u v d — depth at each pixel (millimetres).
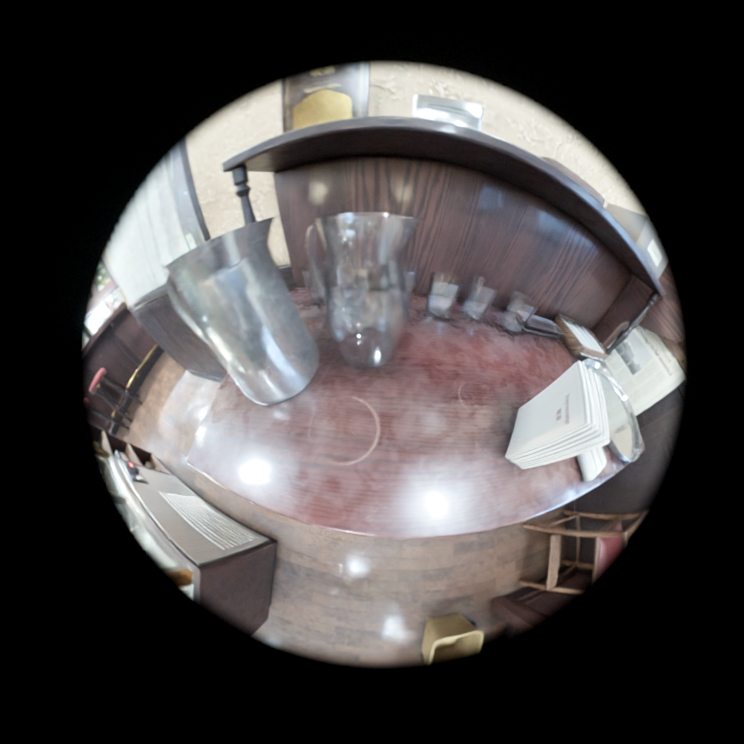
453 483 153
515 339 313
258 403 201
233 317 112
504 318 362
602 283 224
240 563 241
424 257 326
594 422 68
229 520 466
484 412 208
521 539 521
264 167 132
